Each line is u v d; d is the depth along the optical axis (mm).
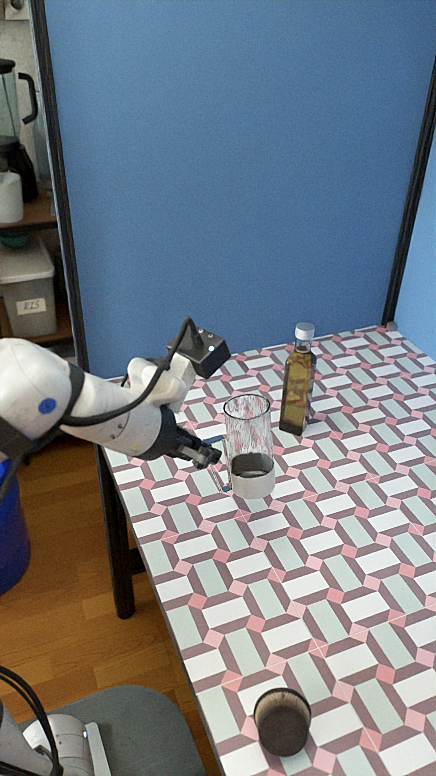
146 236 1135
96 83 961
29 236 1944
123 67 963
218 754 690
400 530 961
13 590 1741
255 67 1038
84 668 1558
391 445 1126
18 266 1856
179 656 801
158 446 723
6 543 1640
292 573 891
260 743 699
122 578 1586
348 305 1416
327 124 1146
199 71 1008
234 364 1335
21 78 1687
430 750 697
